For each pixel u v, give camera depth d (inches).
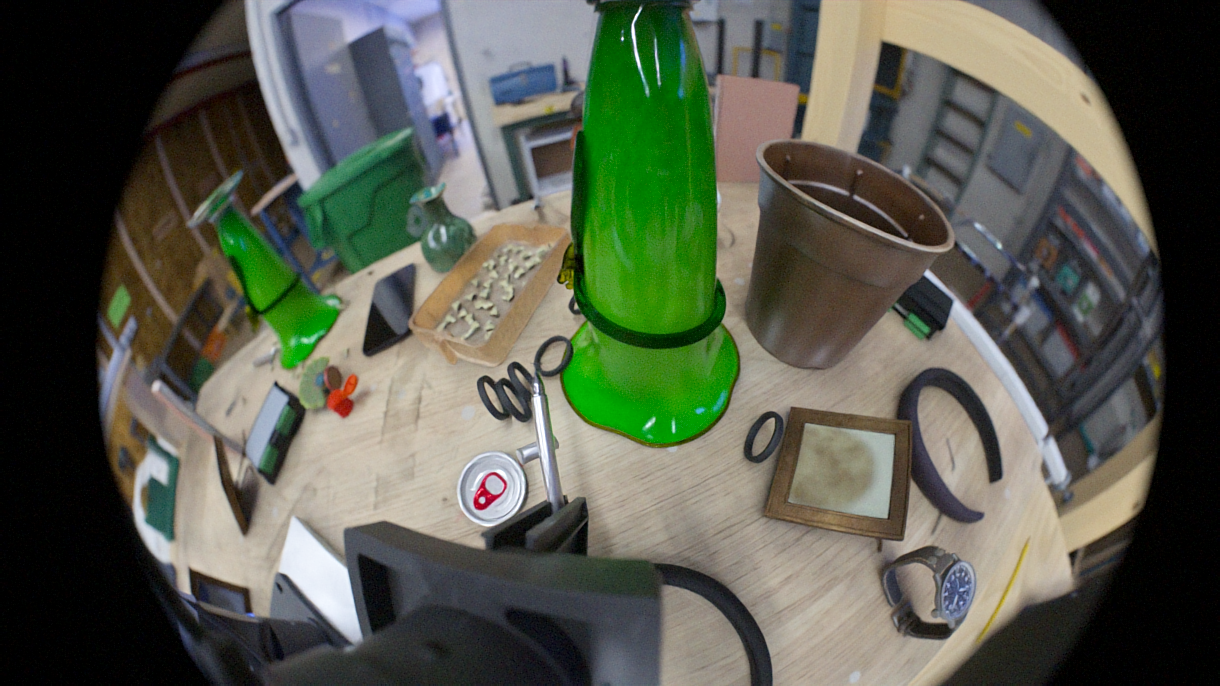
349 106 52.01
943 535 6.08
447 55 153.77
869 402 9.43
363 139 63.05
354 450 9.10
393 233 45.78
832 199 9.72
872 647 4.66
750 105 15.10
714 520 7.78
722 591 5.91
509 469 8.79
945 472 7.35
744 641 5.26
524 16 42.76
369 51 50.32
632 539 7.61
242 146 67.62
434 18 123.36
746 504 7.96
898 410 8.85
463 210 86.41
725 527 7.63
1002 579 4.68
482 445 9.37
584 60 56.42
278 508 7.07
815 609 5.86
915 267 5.60
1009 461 6.67
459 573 2.33
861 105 15.46
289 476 8.07
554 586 2.34
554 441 6.42
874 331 11.31
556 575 2.59
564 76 54.59
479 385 8.90
